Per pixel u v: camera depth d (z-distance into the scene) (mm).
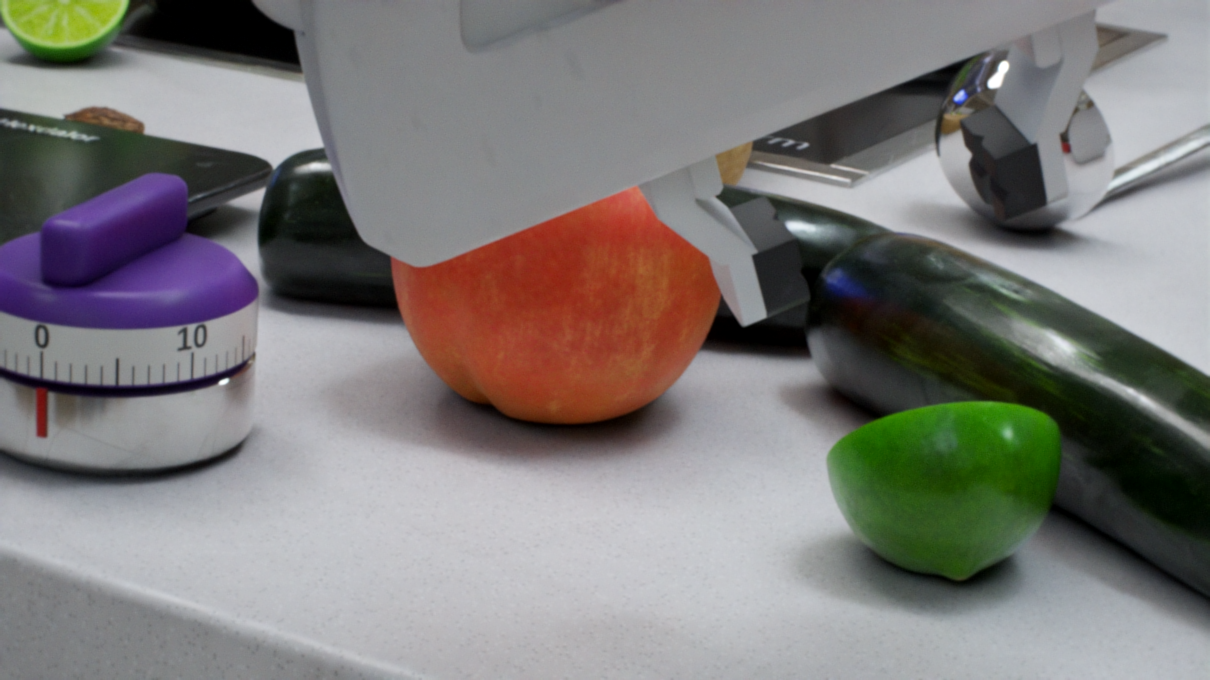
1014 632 525
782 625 521
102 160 776
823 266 688
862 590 541
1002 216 504
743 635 514
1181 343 736
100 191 741
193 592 514
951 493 527
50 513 548
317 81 441
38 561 526
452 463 597
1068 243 837
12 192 733
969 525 530
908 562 543
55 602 525
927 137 962
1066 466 572
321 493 572
